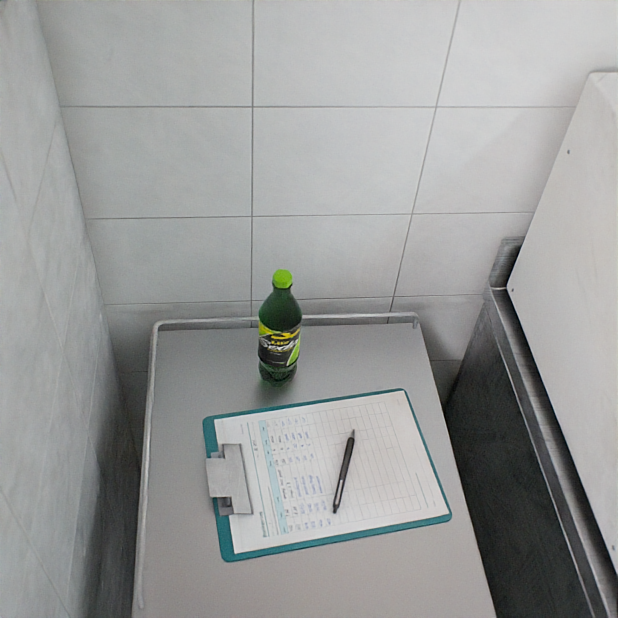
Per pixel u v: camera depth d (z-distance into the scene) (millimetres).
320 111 957
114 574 1227
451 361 1410
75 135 950
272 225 1100
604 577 895
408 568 939
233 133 970
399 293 1245
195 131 962
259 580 917
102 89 904
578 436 967
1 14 686
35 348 769
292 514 976
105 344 1203
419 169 1045
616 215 857
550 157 1051
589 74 952
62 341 894
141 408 1434
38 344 782
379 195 1075
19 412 705
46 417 807
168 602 892
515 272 1163
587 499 967
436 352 1383
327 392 1121
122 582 1310
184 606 890
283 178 1035
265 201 1064
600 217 894
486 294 1241
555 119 1001
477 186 1079
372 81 930
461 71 931
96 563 1072
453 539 970
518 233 1162
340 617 892
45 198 831
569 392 989
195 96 923
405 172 1047
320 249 1148
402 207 1097
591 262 919
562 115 997
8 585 656
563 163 988
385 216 1108
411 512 988
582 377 952
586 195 927
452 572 939
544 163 1058
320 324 1288
